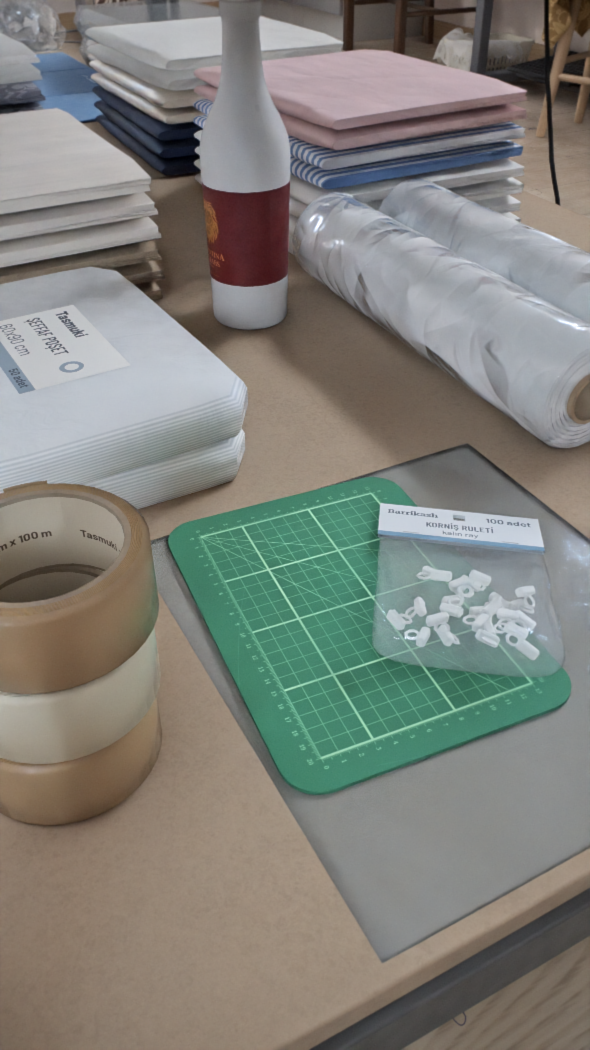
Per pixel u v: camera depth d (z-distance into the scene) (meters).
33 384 0.631
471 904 0.391
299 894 0.395
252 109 0.744
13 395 0.620
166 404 0.609
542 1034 0.588
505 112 1.011
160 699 0.486
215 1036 0.347
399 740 0.459
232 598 0.547
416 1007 0.374
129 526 0.390
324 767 0.446
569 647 0.517
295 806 0.431
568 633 0.526
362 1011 0.362
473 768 0.449
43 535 0.423
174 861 0.408
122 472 0.604
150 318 0.721
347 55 1.167
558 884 0.398
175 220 1.118
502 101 1.002
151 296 0.901
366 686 0.489
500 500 0.634
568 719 0.474
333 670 0.499
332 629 0.525
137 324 0.712
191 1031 0.348
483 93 0.996
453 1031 0.590
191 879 0.400
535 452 0.685
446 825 0.423
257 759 0.454
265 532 0.599
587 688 0.492
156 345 0.682
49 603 0.350
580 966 0.624
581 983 0.614
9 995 0.359
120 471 0.601
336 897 0.393
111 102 1.387
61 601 0.351
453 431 0.709
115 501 0.405
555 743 0.461
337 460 0.676
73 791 0.407
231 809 0.430
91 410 0.603
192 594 0.550
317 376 0.784
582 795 0.436
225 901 0.392
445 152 1.016
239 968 0.368
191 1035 0.347
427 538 0.580
